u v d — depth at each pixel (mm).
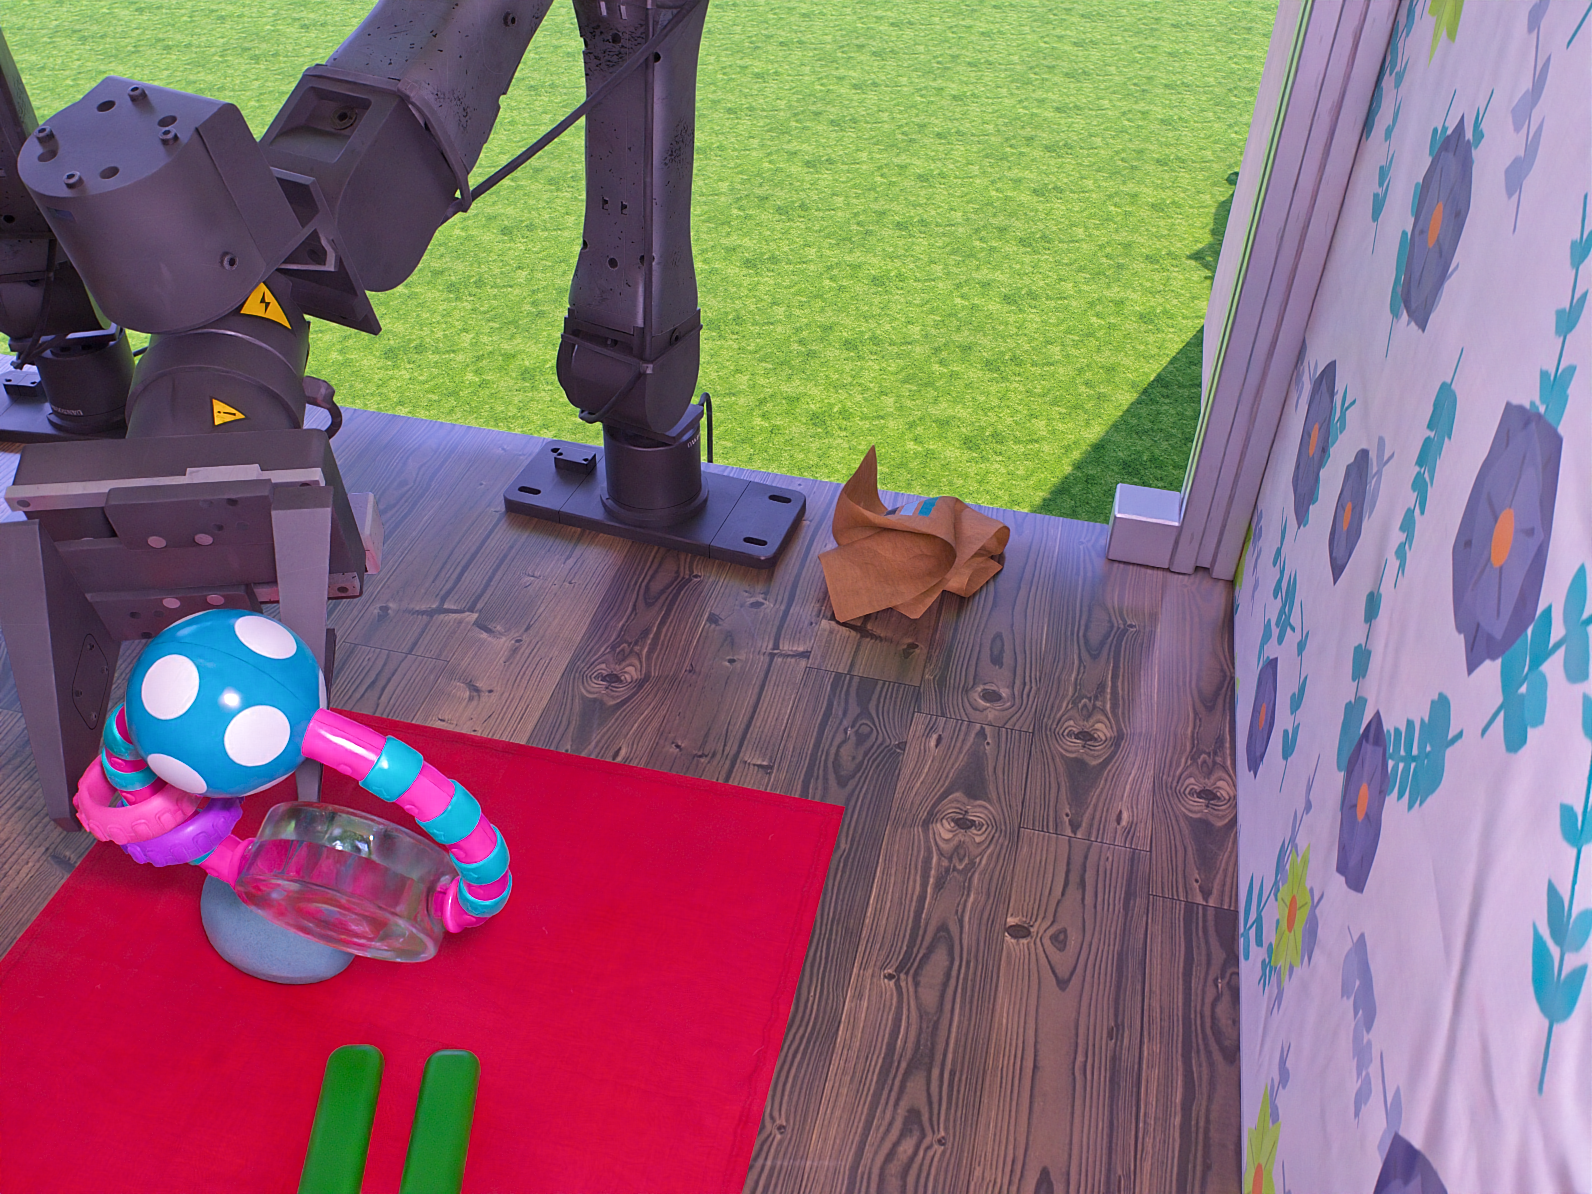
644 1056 602
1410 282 538
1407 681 454
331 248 519
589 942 647
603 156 741
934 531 819
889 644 814
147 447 459
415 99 544
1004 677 794
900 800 721
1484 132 469
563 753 739
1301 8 684
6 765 723
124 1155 560
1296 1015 524
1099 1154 573
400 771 392
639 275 765
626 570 861
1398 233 572
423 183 573
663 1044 607
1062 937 657
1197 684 794
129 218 446
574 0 702
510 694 774
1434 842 399
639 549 877
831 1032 614
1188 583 864
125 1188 550
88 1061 592
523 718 760
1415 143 568
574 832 698
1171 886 682
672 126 730
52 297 865
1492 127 460
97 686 476
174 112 460
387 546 873
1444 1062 361
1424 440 482
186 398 478
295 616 448
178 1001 616
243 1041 602
